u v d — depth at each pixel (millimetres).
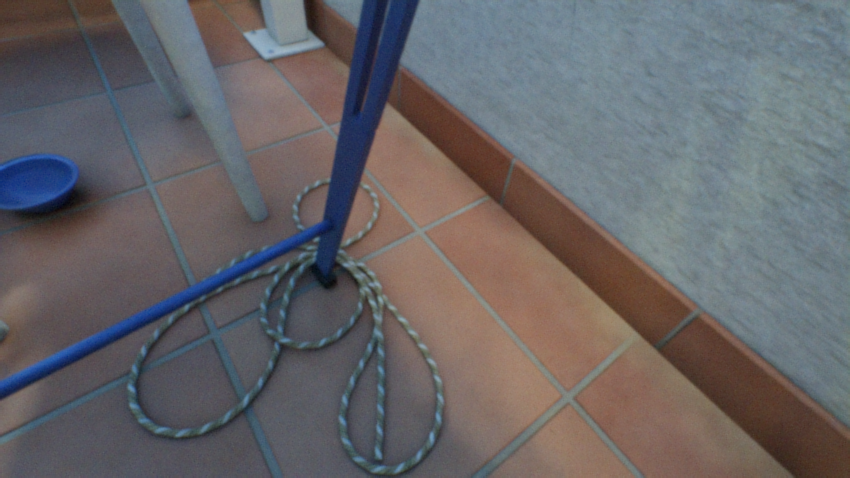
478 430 366
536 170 477
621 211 404
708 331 372
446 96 558
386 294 449
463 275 475
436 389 387
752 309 338
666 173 350
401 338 417
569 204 451
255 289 438
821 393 321
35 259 437
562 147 431
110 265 440
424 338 419
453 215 537
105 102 622
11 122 573
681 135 326
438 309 443
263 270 447
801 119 261
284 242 310
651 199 371
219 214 500
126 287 425
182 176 538
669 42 305
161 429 338
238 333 405
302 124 630
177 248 464
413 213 530
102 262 442
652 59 320
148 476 321
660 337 421
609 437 373
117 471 321
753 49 266
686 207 348
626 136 366
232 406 360
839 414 317
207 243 471
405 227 514
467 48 485
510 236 520
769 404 353
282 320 412
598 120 382
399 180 568
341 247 477
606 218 423
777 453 367
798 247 292
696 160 325
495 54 453
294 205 513
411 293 453
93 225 472
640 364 421
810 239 284
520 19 406
